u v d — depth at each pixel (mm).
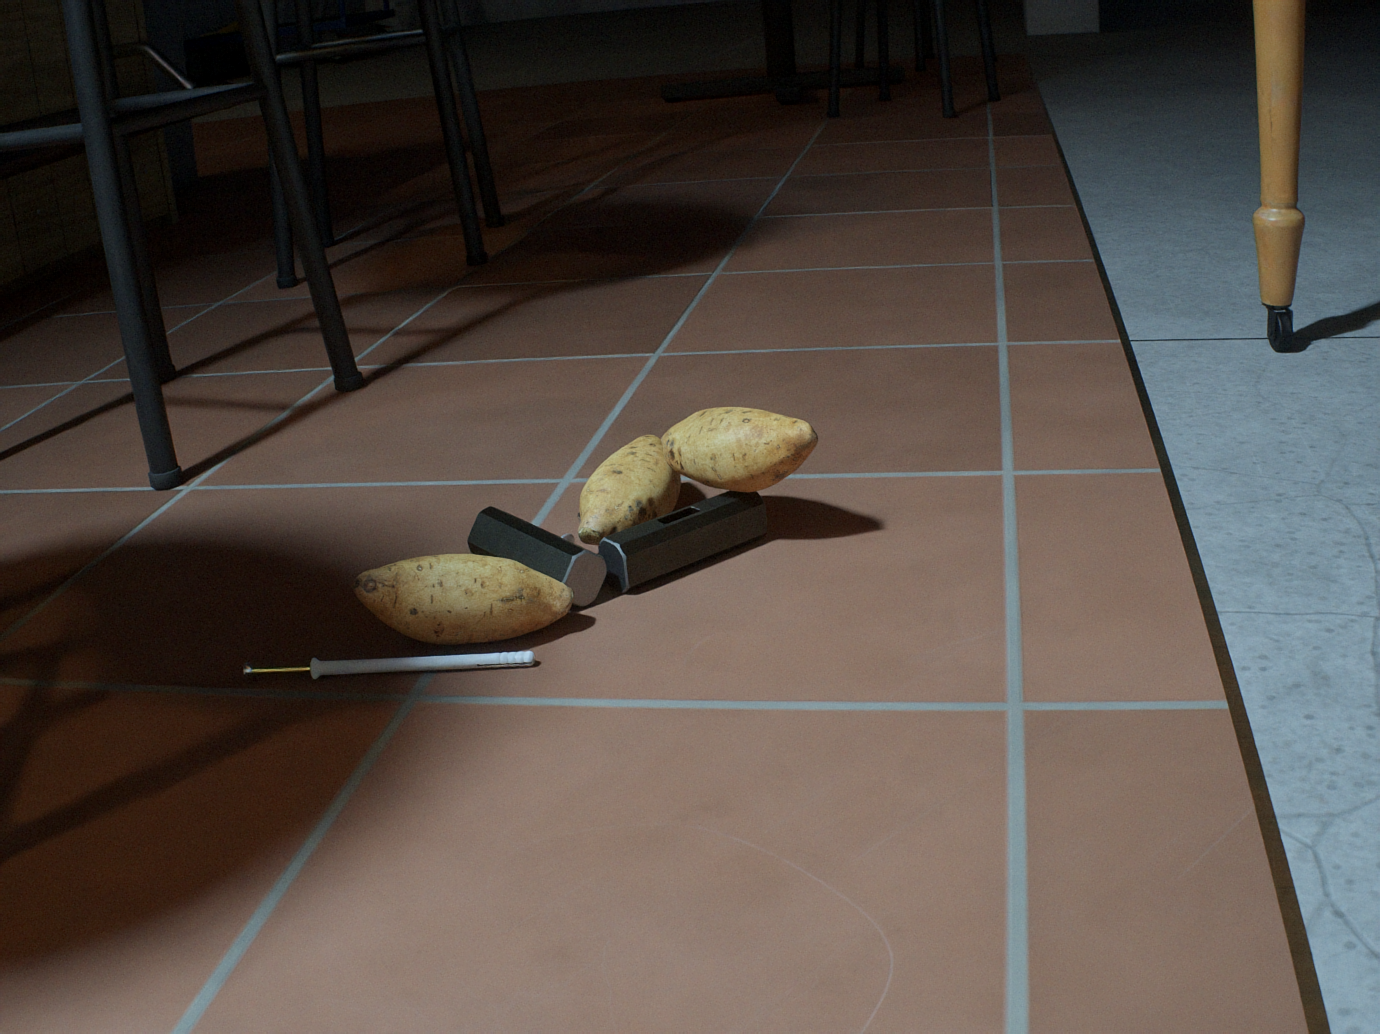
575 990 511
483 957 533
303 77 1821
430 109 3590
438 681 744
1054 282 1387
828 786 621
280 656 787
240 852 610
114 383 1379
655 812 615
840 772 631
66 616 862
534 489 991
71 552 963
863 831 587
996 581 791
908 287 1415
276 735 705
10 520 1037
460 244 1841
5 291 1902
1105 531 838
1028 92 2831
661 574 827
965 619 753
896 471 959
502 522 853
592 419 1120
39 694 766
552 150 2597
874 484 941
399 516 968
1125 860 548
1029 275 1421
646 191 2076
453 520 952
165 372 1356
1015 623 743
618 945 534
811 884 558
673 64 4110
